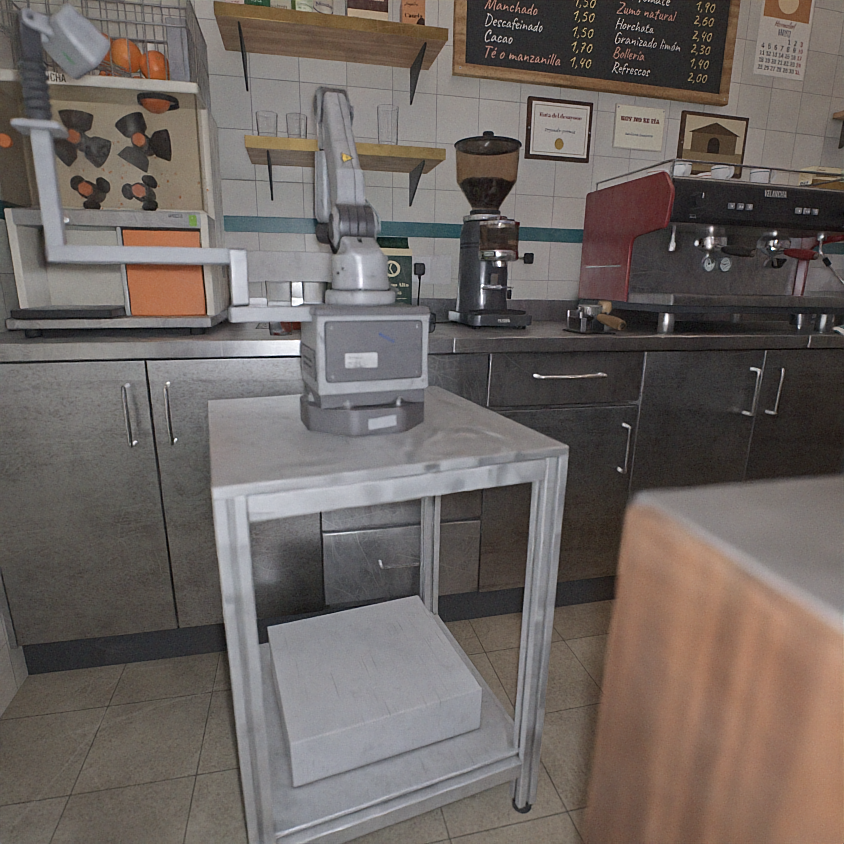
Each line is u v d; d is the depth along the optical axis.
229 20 1.407
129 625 1.388
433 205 1.855
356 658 1.141
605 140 1.934
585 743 1.232
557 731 1.265
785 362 1.658
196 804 1.070
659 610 0.311
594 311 1.525
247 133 1.669
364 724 0.973
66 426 1.232
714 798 0.272
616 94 1.901
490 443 0.878
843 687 0.202
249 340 1.250
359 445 0.857
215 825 1.029
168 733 1.240
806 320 2.043
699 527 0.311
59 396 1.212
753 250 1.525
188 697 1.351
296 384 1.329
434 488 0.796
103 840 0.993
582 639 1.599
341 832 0.894
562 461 0.872
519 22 1.746
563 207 1.962
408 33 1.485
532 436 0.921
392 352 0.909
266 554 1.425
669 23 1.857
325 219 1.140
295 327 1.498
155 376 1.249
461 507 1.524
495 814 1.061
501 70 1.763
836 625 0.221
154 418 1.272
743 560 0.275
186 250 0.807
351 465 0.763
